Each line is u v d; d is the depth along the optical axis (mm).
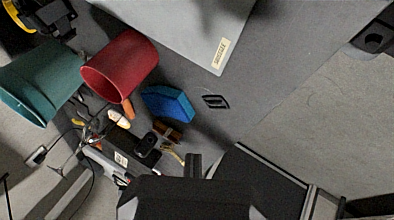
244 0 261
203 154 639
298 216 2045
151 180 204
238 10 274
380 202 1868
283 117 1714
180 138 638
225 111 445
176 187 199
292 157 2017
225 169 2107
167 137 606
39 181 1227
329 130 1583
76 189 1391
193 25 323
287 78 319
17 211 1199
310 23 253
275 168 2208
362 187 1844
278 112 1702
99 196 1742
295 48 282
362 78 1212
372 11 217
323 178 2014
